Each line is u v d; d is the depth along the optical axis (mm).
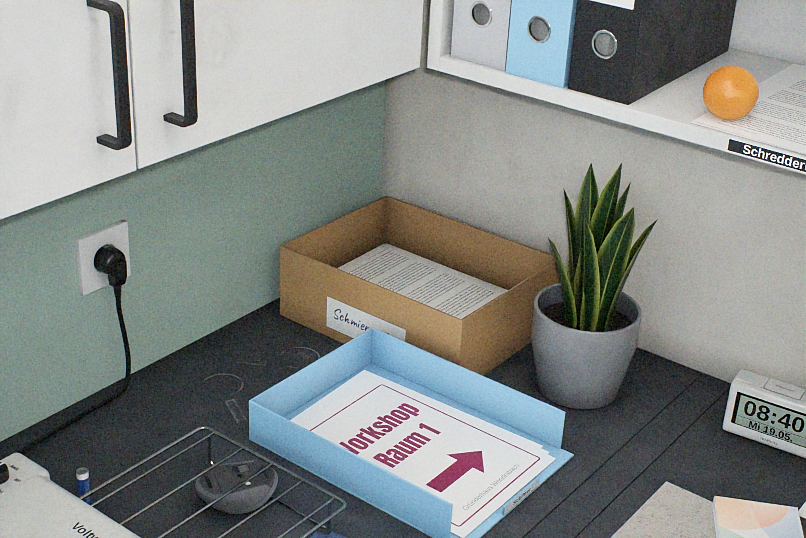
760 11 1558
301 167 1894
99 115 1130
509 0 1426
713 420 1694
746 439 1656
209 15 1202
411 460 1569
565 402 1698
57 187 1118
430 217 1985
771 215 1655
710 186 1697
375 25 1420
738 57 1560
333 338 1844
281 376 1744
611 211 1620
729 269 1723
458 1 1471
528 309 1820
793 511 1499
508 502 1485
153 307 1728
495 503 1499
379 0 1411
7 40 1025
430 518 1434
